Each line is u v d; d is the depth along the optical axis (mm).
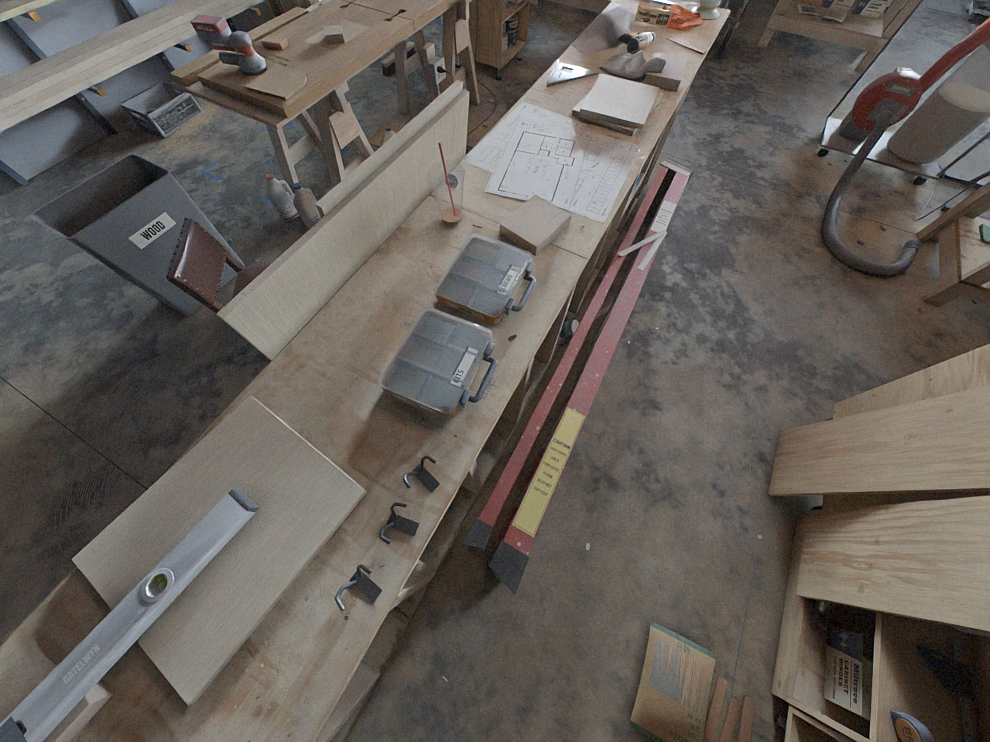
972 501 982
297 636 614
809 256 2296
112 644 556
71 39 2434
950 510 1021
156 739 553
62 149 2615
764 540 1545
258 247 2273
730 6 3975
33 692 529
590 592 1451
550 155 1219
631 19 1595
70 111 2569
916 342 2011
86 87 2317
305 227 2358
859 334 2031
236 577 637
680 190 1961
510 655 1356
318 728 562
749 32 3697
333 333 889
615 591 1454
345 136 1991
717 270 2234
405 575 657
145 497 695
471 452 760
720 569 1494
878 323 2067
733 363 1936
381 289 953
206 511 685
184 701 574
